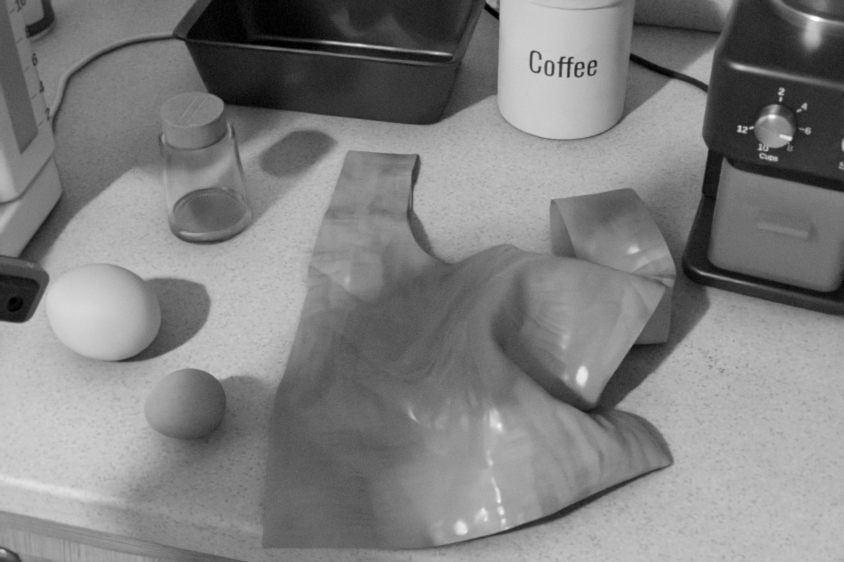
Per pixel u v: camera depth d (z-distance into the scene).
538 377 0.727
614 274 0.749
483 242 0.870
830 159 0.722
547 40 0.905
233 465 0.719
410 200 0.905
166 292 0.836
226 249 0.869
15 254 0.849
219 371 0.778
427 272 0.842
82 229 0.890
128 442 0.733
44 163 0.875
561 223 0.876
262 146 0.965
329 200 0.910
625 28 0.917
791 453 0.718
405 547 0.671
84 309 0.744
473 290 0.765
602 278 0.745
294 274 0.848
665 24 1.095
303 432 0.733
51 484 0.709
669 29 1.095
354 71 0.951
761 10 0.751
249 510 0.693
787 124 0.703
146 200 0.915
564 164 0.940
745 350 0.784
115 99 1.022
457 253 0.862
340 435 0.731
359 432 0.731
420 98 0.958
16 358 0.789
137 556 0.806
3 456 0.725
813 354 0.780
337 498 0.689
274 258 0.861
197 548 0.710
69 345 0.761
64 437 0.737
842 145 0.708
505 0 0.917
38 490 0.710
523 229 0.881
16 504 0.726
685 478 0.706
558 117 0.948
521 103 0.956
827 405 0.746
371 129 0.980
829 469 0.708
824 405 0.746
